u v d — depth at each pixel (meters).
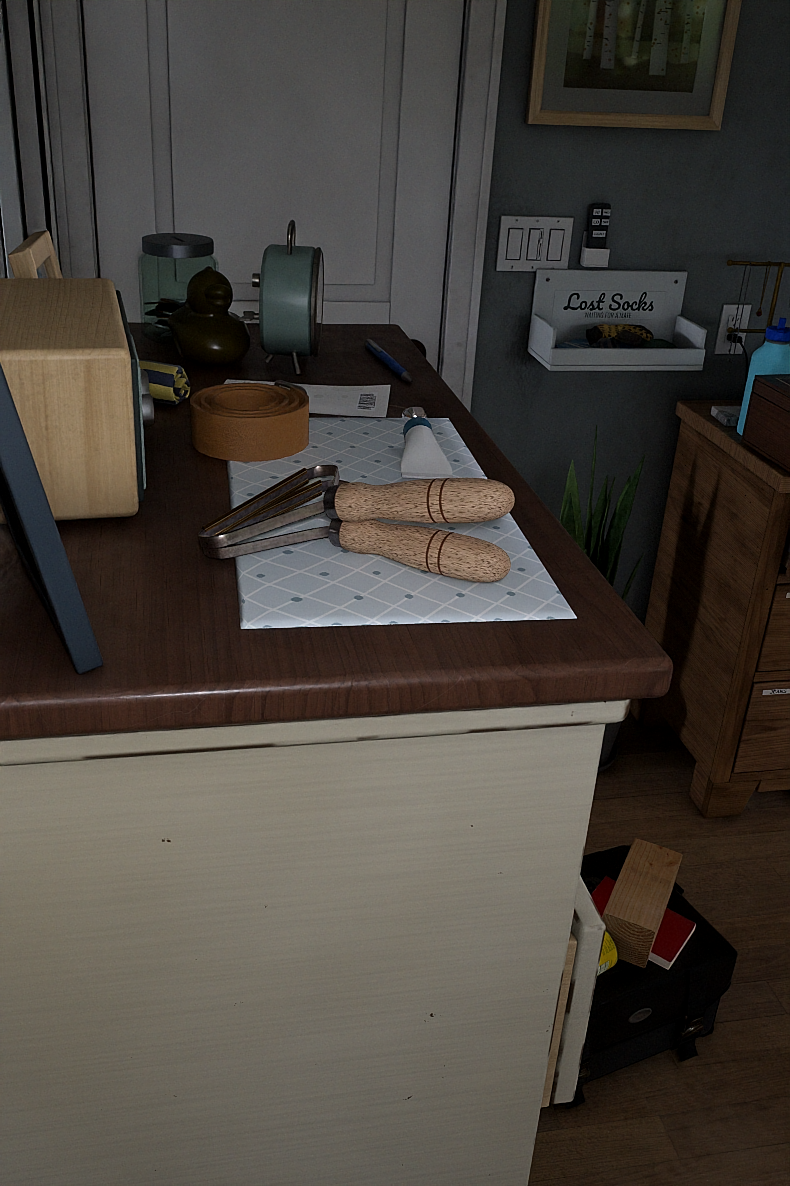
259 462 0.829
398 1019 0.713
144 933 0.639
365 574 0.669
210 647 0.583
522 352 2.479
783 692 2.437
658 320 2.493
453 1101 0.761
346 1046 0.715
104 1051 0.675
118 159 2.139
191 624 0.604
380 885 0.658
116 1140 0.713
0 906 0.610
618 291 2.443
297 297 0.991
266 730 0.580
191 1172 0.741
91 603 0.619
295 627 0.607
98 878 0.614
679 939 1.911
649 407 2.604
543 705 0.609
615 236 2.400
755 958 2.185
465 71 2.177
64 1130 0.700
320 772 0.611
